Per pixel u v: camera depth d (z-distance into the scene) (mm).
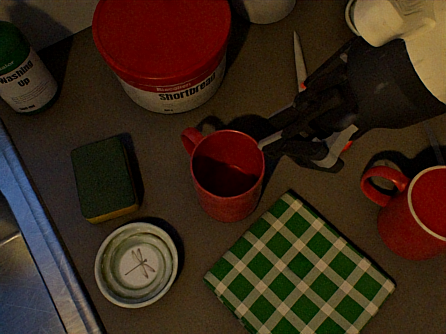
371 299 473
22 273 678
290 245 501
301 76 590
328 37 623
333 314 469
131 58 502
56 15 600
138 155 562
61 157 565
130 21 523
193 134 476
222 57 537
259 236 504
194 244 514
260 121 575
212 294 491
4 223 664
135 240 508
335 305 473
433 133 548
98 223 528
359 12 236
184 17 522
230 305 475
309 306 475
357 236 511
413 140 556
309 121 345
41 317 652
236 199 438
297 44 613
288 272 490
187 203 534
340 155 552
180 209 531
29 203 538
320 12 641
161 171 552
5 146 569
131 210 522
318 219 508
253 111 581
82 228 526
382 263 498
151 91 524
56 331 643
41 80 551
